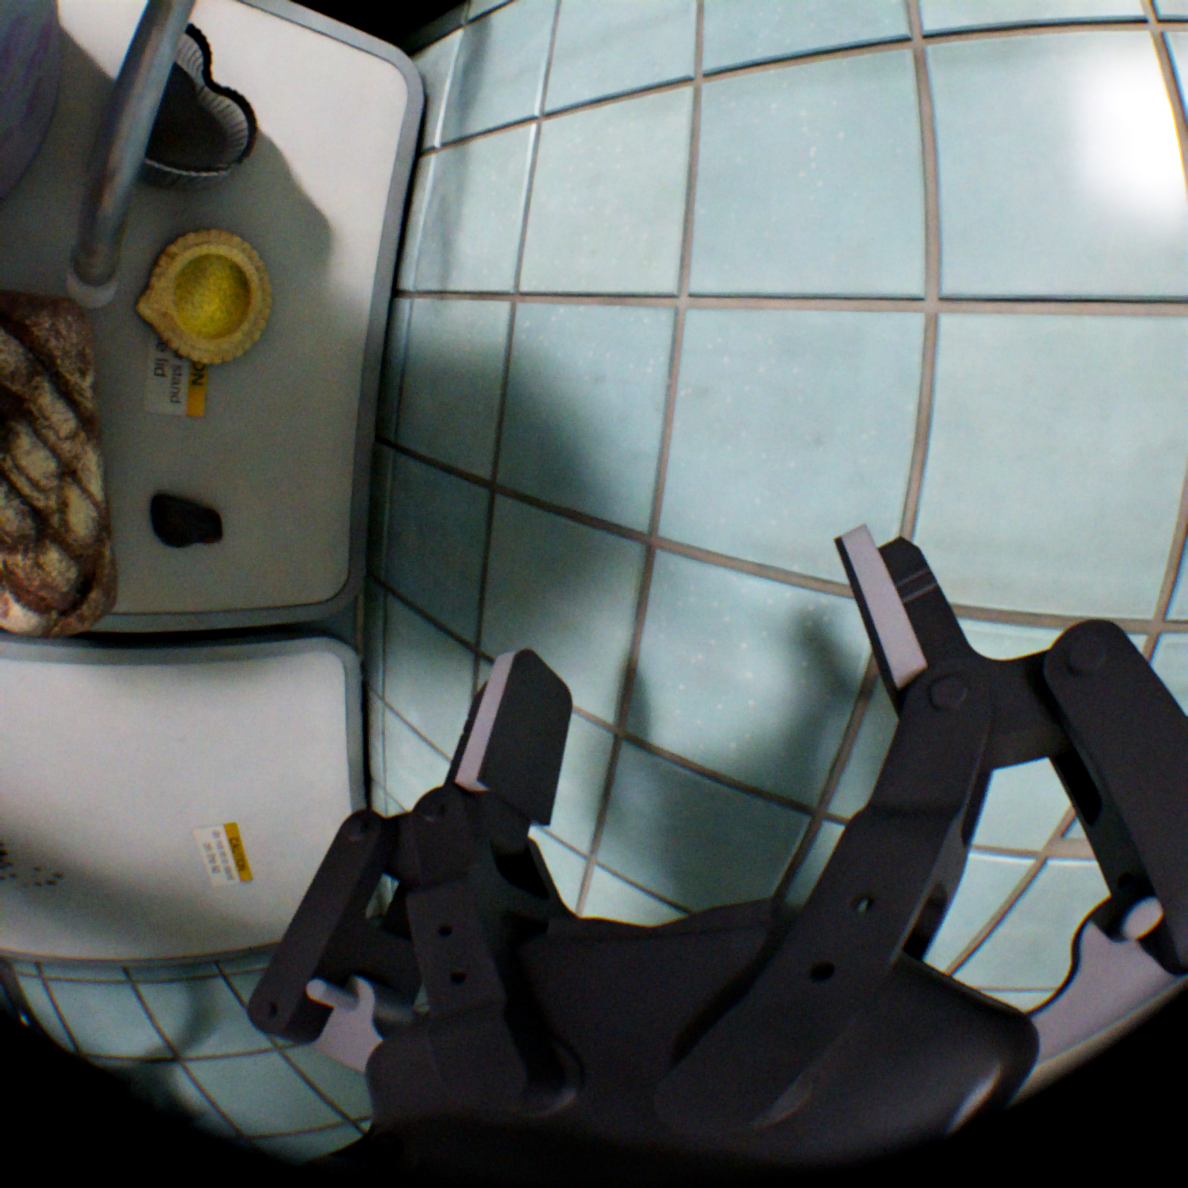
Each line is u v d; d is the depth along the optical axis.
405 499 0.365
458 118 0.397
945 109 0.183
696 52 0.271
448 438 0.343
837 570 0.183
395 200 0.401
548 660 0.263
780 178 0.228
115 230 0.145
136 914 0.143
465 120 0.391
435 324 0.371
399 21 0.495
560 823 0.232
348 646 0.357
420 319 0.384
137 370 0.267
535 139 0.339
